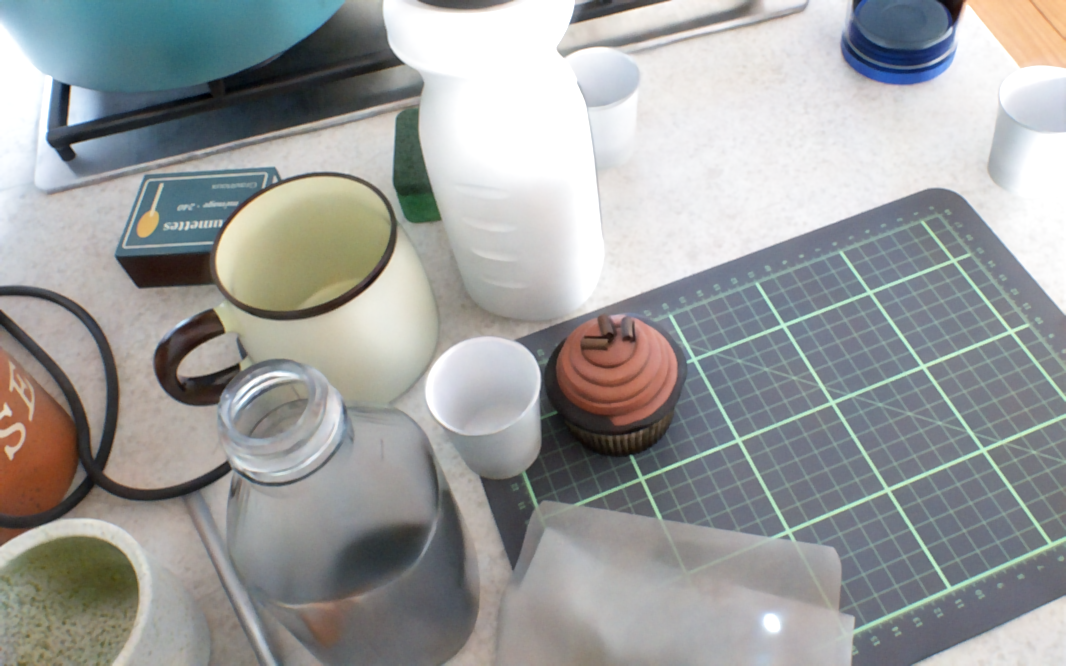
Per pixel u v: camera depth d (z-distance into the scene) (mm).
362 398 480
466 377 468
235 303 435
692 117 610
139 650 370
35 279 575
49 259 583
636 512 455
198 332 447
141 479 490
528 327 525
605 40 651
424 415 498
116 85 584
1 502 451
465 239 477
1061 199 547
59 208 608
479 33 376
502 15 376
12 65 697
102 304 559
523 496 464
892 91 609
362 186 476
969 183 560
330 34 679
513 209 449
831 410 478
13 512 459
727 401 486
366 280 437
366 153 615
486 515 463
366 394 479
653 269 542
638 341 441
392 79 645
